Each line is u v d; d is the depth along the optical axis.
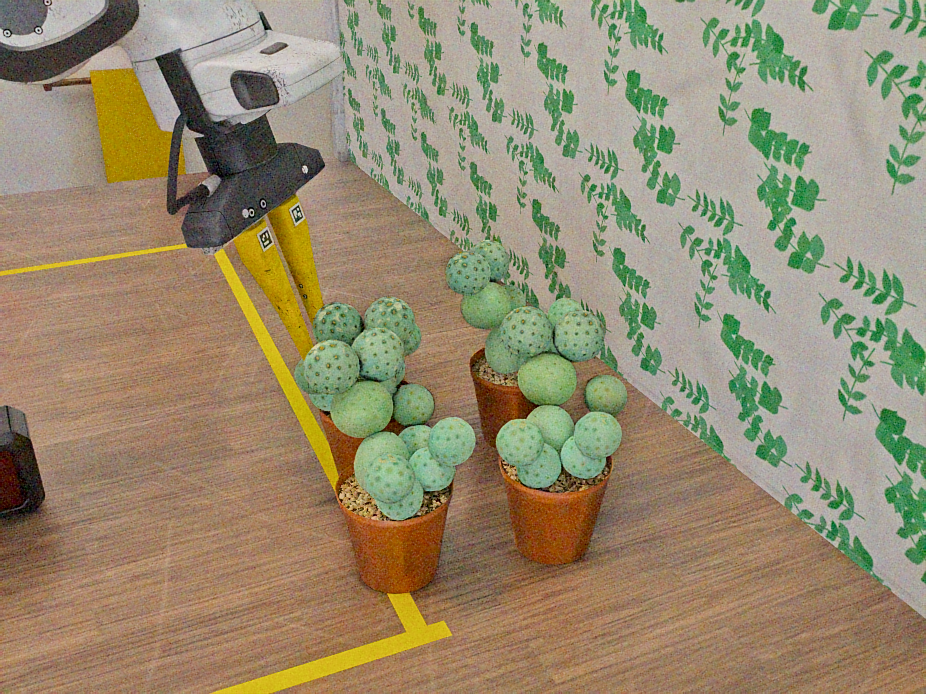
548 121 0.989
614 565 0.689
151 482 0.785
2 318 1.079
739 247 0.744
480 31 1.097
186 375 0.954
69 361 0.982
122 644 0.619
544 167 1.016
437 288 1.155
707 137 0.755
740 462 0.796
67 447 0.834
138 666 0.602
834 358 0.671
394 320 0.673
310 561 0.694
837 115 0.627
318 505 0.756
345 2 1.535
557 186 0.998
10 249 1.280
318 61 0.571
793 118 0.664
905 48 0.568
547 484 0.643
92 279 1.183
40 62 0.533
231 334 1.040
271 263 0.648
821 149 0.645
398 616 0.642
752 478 0.785
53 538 0.719
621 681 0.590
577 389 0.926
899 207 0.594
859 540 0.683
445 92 1.226
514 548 0.707
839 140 0.629
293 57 0.566
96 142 2.402
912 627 0.631
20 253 1.266
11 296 1.136
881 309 0.623
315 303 0.700
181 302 1.119
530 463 0.626
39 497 0.736
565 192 0.984
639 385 0.922
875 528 0.666
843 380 0.667
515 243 1.119
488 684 0.588
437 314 1.086
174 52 0.556
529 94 1.016
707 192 0.768
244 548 0.707
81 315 1.086
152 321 1.071
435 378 0.947
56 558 0.698
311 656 0.609
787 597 0.658
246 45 0.577
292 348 1.008
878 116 0.596
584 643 0.619
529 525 0.674
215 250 0.607
